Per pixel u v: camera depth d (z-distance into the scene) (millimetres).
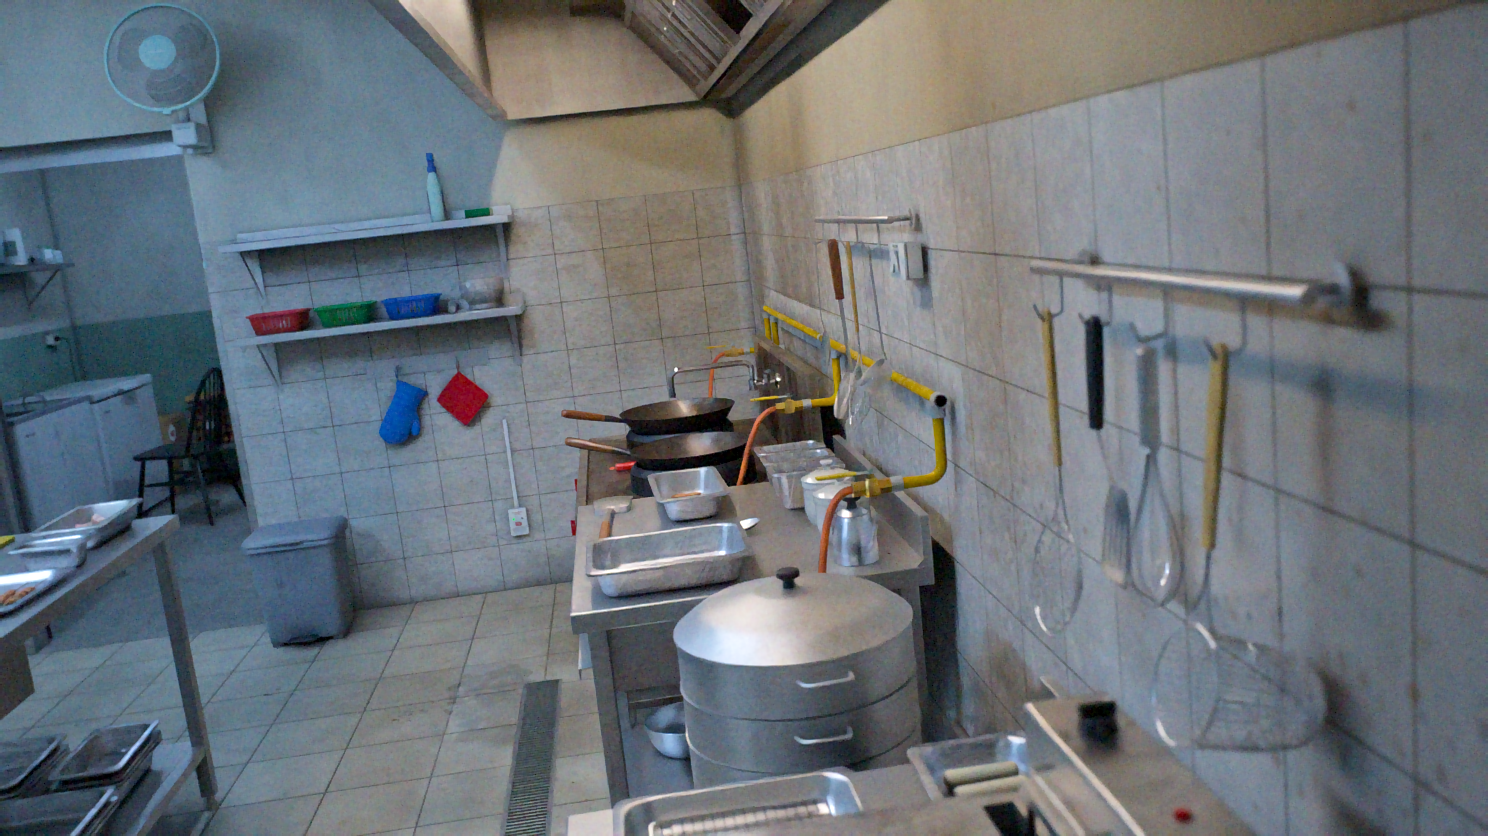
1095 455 1612
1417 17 891
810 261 3648
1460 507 911
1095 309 1550
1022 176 1753
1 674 2525
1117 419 1525
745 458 3284
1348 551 1063
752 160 4674
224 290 5013
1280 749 1097
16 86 4805
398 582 5287
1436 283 907
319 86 4925
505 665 4419
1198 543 1346
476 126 5015
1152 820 895
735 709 1854
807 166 3496
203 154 4920
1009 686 2140
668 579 2381
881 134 2565
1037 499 1866
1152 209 1356
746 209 5058
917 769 1643
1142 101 1347
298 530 4861
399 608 5248
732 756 1878
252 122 4920
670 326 5233
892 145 2484
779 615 1894
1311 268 1065
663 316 5223
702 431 4111
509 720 3919
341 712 4143
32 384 7850
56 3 4772
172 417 8472
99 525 3059
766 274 4686
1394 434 979
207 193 4945
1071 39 1519
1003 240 1872
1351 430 1036
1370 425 1009
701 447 3819
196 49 4579
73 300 8510
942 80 2083
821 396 3759
